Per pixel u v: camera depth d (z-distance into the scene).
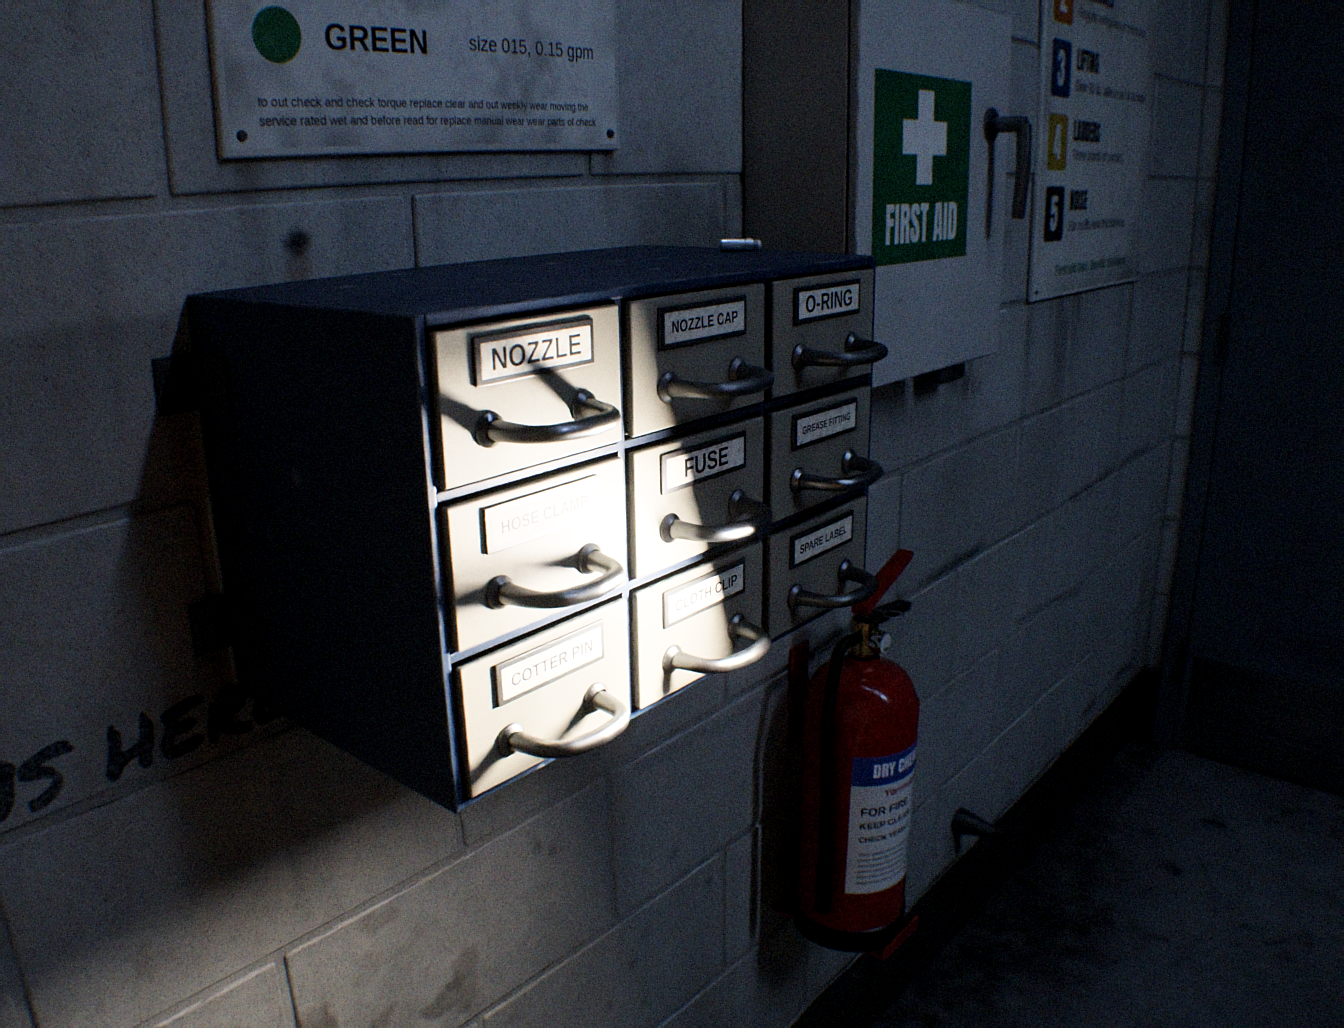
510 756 0.686
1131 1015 1.880
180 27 0.694
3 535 0.677
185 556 0.775
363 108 0.804
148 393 0.731
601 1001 1.262
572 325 0.655
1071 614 2.255
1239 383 2.462
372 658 0.683
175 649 0.782
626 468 0.925
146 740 0.774
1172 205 2.312
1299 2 2.178
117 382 0.712
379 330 0.596
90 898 0.760
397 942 1.001
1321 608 2.454
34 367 0.668
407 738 0.679
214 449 0.759
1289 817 2.451
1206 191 2.414
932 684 1.784
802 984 1.649
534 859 1.126
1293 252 2.315
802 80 1.097
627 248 1.025
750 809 1.427
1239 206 2.377
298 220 0.792
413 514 0.616
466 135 0.881
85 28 0.649
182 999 0.833
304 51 0.757
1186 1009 1.884
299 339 0.652
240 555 0.770
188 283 0.737
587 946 1.224
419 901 1.013
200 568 0.786
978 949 2.077
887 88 1.098
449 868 1.035
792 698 1.444
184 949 0.827
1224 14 2.289
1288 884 2.212
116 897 0.776
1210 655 2.657
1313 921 2.092
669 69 1.056
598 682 0.735
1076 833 2.439
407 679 0.662
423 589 0.627
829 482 0.855
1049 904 2.199
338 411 0.642
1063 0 1.692
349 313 0.611
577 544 0.697
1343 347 2.295
